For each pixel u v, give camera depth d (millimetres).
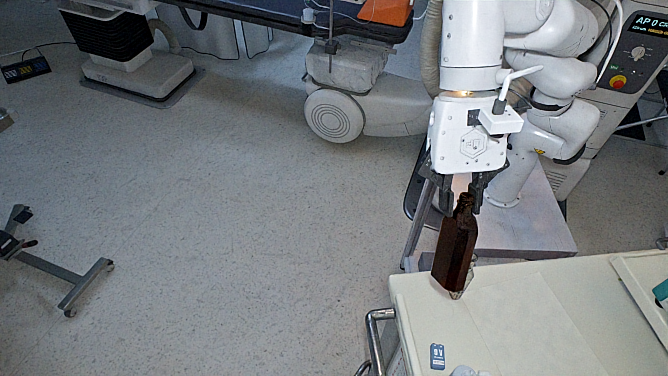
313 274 2009
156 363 1712
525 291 902
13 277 1949
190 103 2857
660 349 827
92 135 2613
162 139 2608
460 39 471
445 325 846
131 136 2618
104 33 2606
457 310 869
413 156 2577
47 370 1681
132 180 2373
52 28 3464
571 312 874
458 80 488
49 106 2789
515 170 1132
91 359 1714
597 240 2196
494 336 833
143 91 2832
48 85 2942
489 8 451
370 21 1929
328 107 2274
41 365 1693
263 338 1794
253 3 2007
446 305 875
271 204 2288
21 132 2611
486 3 449
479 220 1206
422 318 855
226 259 2049
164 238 2119
